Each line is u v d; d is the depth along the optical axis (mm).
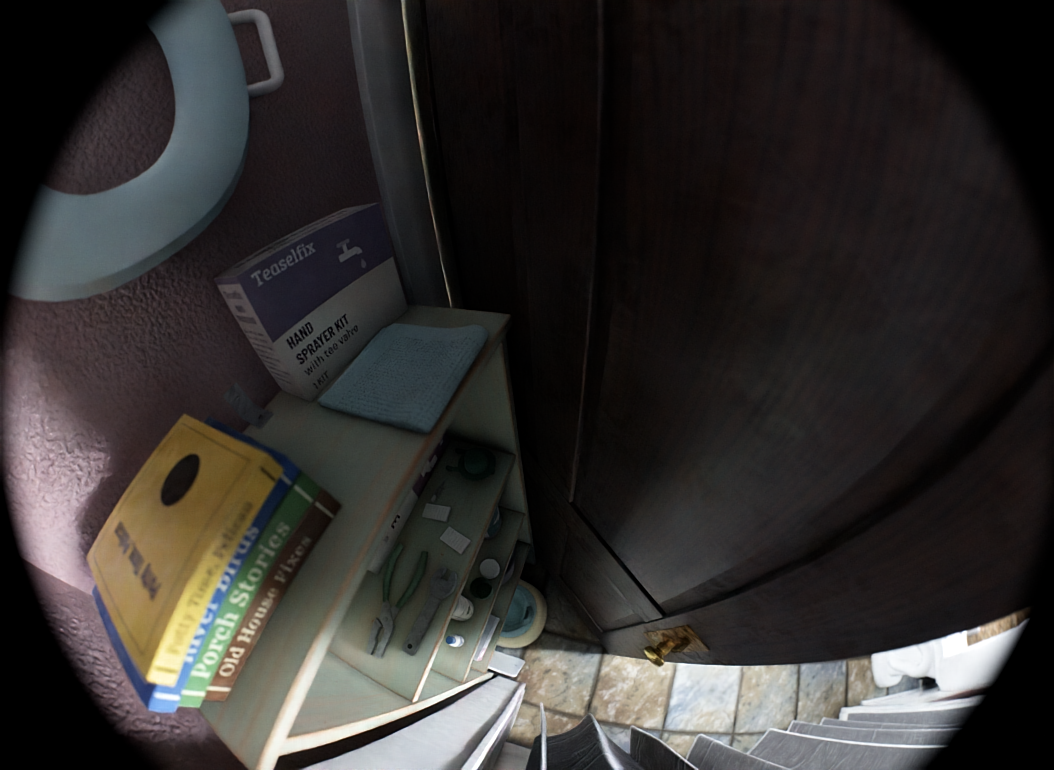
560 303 305
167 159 101
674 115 120
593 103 154
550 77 166
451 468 563
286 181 263
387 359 328
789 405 142
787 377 138
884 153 53
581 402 358
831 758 237
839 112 59
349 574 176
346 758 143
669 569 330
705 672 857
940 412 68
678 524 282
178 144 104
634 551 398
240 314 226
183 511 109
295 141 249
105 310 113
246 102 140
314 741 122
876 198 65
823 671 714
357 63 261
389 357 330
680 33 86
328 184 323
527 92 192
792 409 141
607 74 137
